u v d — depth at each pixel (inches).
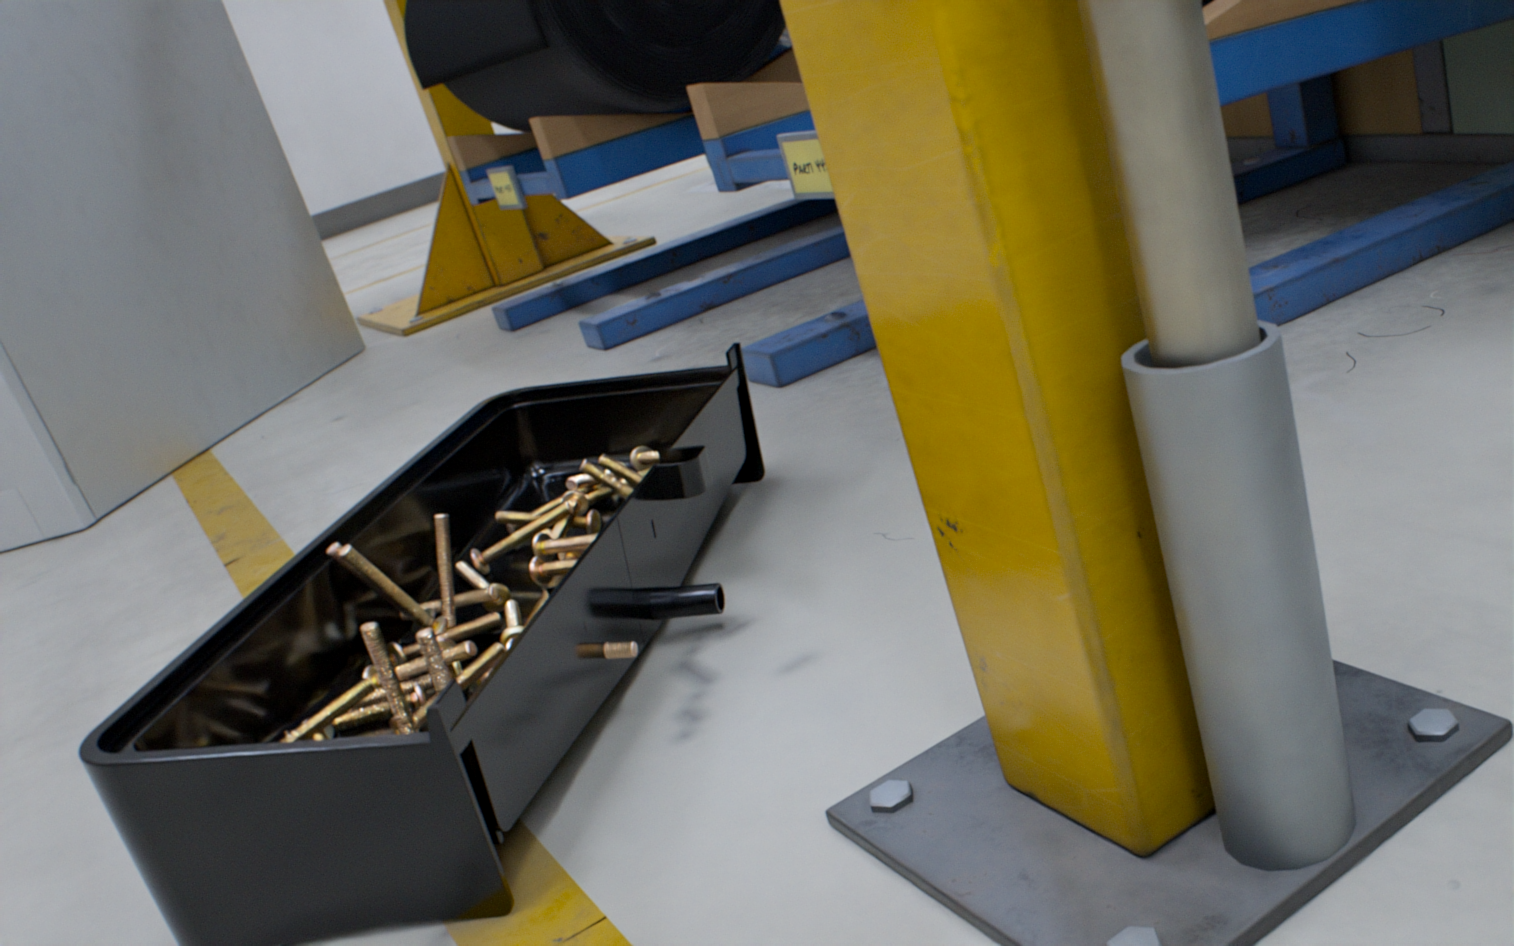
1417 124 53.26
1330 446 29.40
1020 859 18.25
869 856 19.56
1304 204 51.08
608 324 54.14
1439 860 17.01
